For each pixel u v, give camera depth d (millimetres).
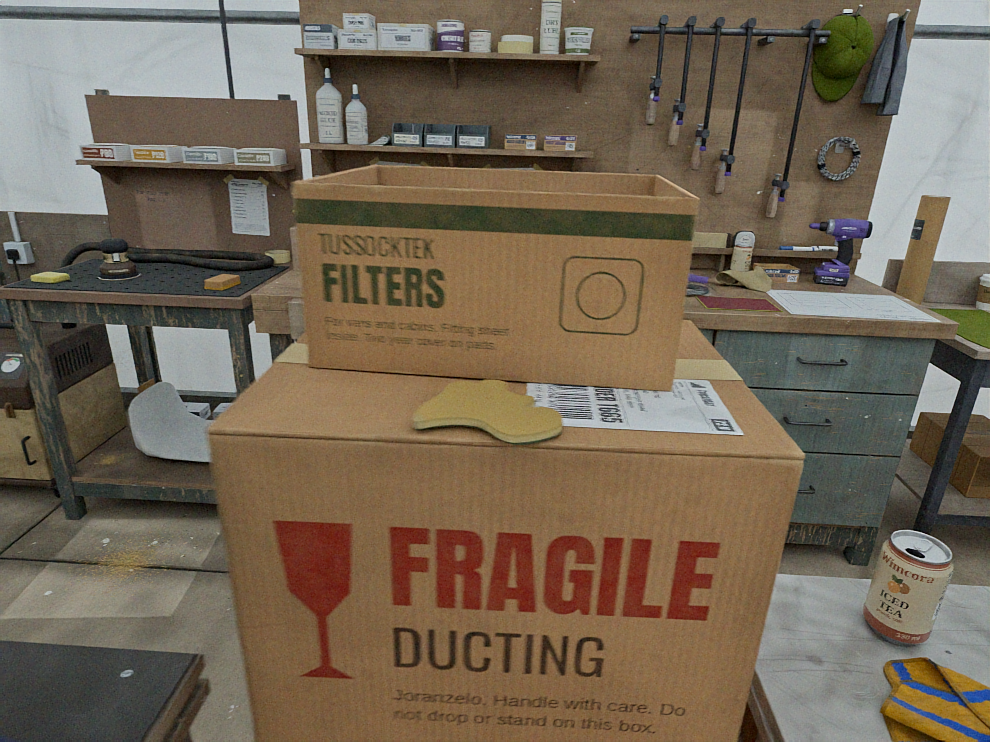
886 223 2697
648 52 2169
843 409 1959
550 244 467
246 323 2022
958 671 662
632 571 450
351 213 475
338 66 2243
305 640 487
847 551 2215
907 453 2512
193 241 2514
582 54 2087
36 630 1820
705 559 443
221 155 2254
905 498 2602
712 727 502
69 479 2252
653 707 498
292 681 503
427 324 501
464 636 478
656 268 465
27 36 2625
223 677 1685
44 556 2122
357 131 2196
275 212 2452
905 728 593
